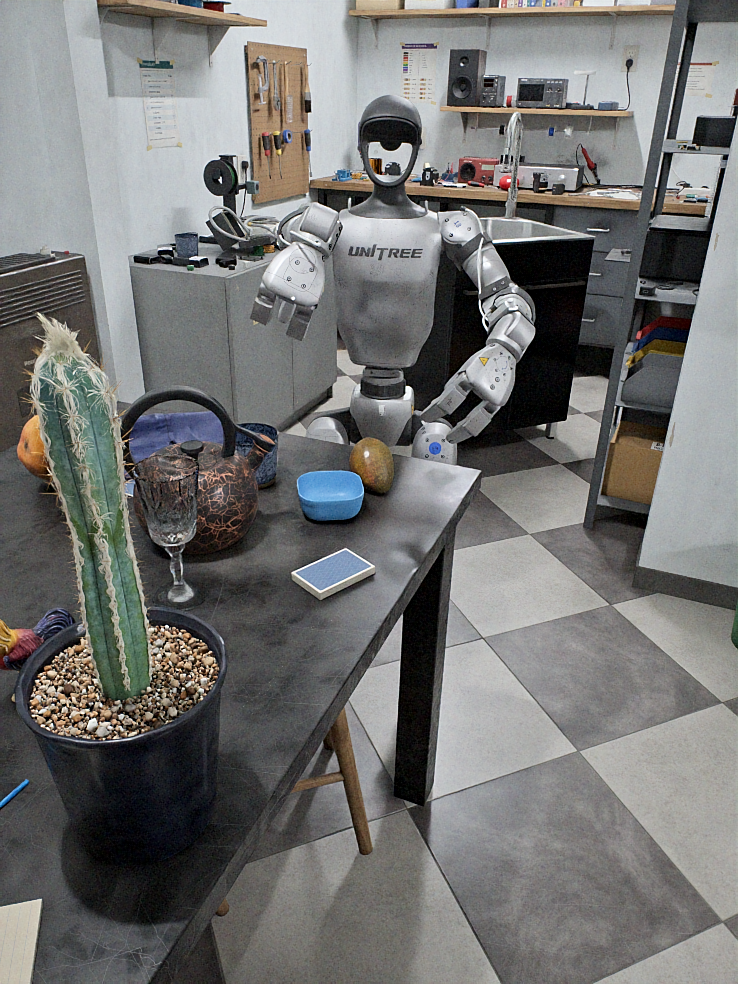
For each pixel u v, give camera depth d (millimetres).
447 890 1420
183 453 1072
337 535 1106
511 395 3068
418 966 1295
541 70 4058
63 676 624
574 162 4185
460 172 4092
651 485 2544
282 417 3205
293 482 1254
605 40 3890
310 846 1497
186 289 2708
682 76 2615
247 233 3096
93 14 2349
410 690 1459
